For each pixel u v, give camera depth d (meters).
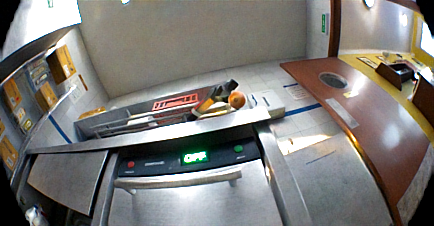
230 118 0.407
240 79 1.902
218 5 1.689
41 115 0.769
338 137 0.556
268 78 1.810
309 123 1.114
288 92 1.500
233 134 0.474
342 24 1.870
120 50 1.833
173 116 1.035
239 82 1.844
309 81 1.203
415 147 0.312
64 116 1.167
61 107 1.131
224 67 2.256
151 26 1.729
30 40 0.321
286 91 1.529
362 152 0.568
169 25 1.768
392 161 0.394
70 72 1.092
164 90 2.048
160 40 1.873
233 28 1.906
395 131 0.514
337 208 0.321
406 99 0.860
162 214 0.251
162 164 0.364
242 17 1.819
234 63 2.233
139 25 1.683
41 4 0.306
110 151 0.454
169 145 0.473
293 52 2.201
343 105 0.875
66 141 1.124
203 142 0.480
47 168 0.314
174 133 0.397
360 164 0.408
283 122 1.191
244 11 1.767
